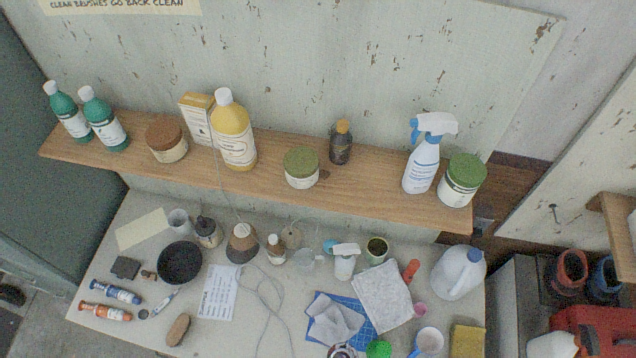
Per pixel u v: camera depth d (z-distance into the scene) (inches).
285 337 45.53
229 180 34.08
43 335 75.50
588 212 38.33
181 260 50.97
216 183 33.87
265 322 46.56
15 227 37.19
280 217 55.26
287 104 34.19
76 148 36.27
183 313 45.52
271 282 49.48
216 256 51.67
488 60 25.60
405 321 45.84
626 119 26.45
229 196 52.83
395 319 46.30
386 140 35.69
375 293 48.29
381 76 29.16
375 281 49.26
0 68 31.57
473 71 26.74
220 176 34.33
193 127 34.27
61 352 73.68
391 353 44.49
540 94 27.78
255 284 49.46
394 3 23.53
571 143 30.92
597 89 25.80
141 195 57.30
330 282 49.80
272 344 44.99
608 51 22.85
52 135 37.39
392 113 32.43
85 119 35.21
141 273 47.11
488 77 26.86
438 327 46.31
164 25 28.61
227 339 45.18
